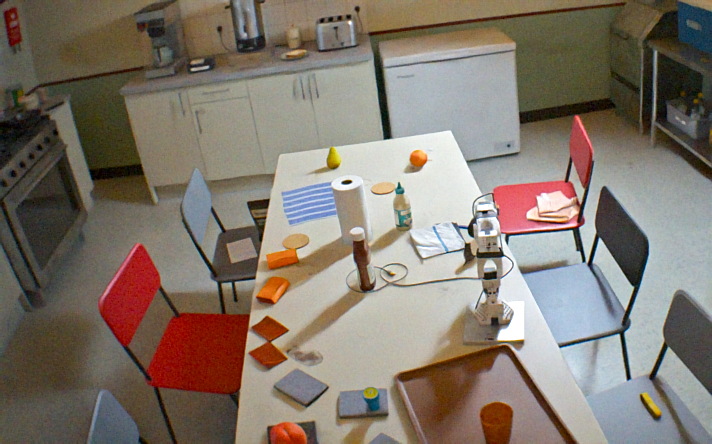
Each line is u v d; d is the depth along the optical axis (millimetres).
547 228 2452
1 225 2246
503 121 4062
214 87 3591
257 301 1621
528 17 4511
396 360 1373
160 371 1610
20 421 1576
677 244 2908
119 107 4028
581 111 4831
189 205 2176
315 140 3835
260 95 3672
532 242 3114
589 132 4459
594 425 1097
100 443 945
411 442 1097
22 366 1937
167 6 3595
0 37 3234
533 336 1427
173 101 3554
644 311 2436
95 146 4061
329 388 1271
